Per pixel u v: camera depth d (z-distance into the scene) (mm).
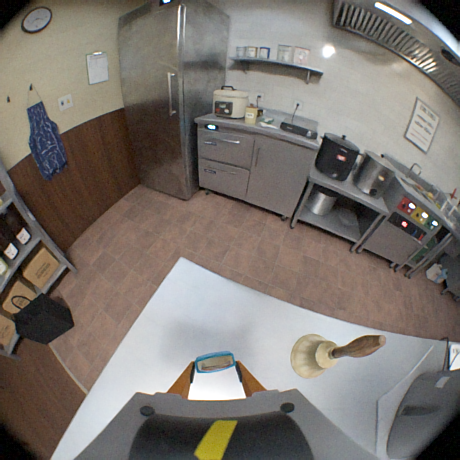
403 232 944
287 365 200
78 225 1305
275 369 197
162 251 1328
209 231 1502
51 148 747
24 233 600
